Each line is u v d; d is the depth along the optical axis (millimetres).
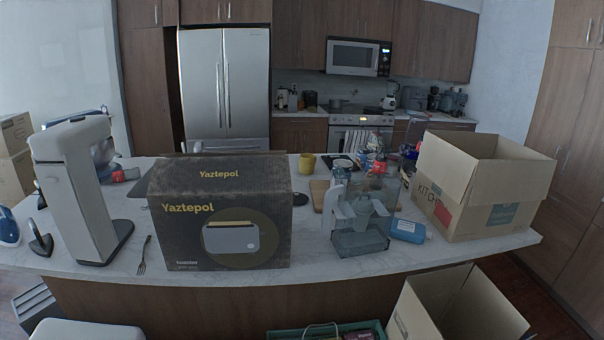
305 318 1209
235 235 640
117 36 2113
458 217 758
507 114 2418
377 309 1251
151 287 1026
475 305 819
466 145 998
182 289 1043
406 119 2795
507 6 2172
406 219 938
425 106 3052
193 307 1100
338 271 702
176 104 2702
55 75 2660
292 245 804
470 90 2980
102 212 652
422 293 875
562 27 1246
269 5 2185
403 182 1178
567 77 1283
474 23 2650
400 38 2683
